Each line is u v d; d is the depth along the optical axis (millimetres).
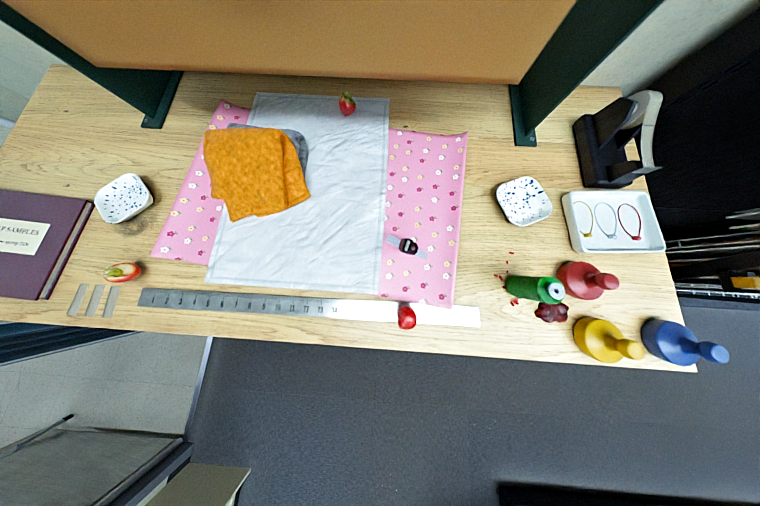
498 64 196
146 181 330
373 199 317
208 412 1017
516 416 999
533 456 959
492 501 921
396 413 1007
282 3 160
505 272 288
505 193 310
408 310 246
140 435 996
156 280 291
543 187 320
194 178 319
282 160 272
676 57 317
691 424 983
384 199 316
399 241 267
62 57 254
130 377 1058
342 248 298
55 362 1079
